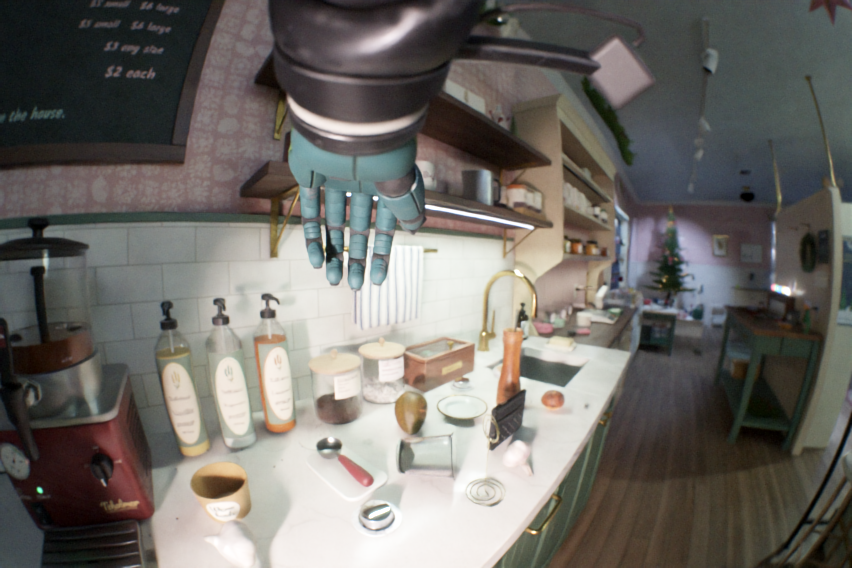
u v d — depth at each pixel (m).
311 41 0.068
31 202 0.239
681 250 4.831
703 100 1.635
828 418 0.802
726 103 1.538
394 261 0.835
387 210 0.226
